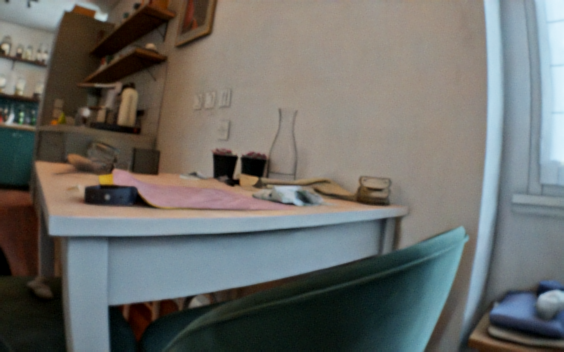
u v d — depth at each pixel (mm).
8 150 3489
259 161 1120
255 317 303
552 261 807
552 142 825
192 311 675
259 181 906
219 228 428
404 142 904
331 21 1139
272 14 1368
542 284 715
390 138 935
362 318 304
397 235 880
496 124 855
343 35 1096
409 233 857
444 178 813
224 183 993
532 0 930
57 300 574
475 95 780
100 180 584
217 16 1683
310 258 610
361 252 736
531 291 784
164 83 2020
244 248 500
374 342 315
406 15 939
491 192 829
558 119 817
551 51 842
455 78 821
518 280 868
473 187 758
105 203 375
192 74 1774
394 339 331
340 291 298
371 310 306
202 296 1474
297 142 1178
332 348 300
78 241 316
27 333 419
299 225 537
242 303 312
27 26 3962
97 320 324
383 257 314
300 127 1177
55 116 2813
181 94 1833
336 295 297
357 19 1063
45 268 758
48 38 4240
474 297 784
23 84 3868
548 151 855
